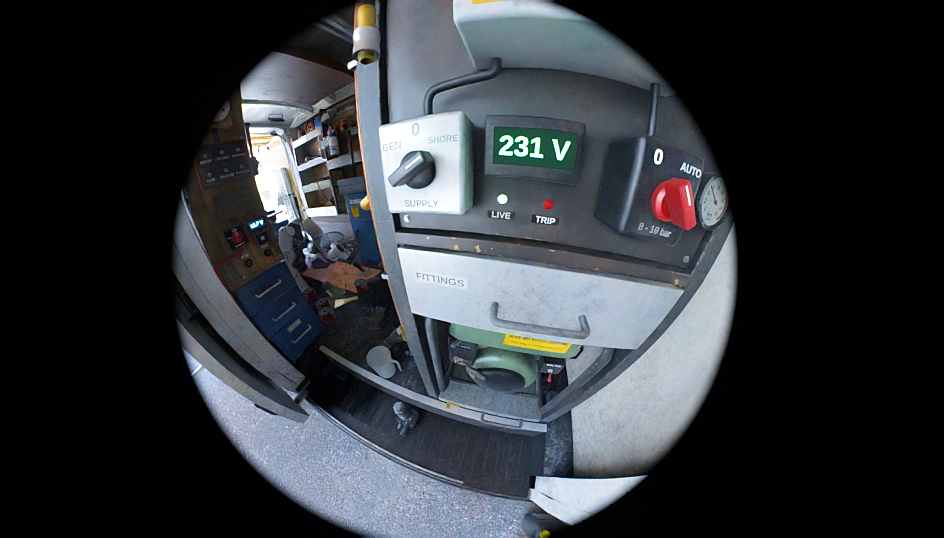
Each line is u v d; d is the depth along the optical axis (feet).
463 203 0.528
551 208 0.577
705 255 0.356
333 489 1.533
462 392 2.053
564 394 1.238
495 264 0.719
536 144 0.416
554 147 0.403
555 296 0.706
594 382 1.015
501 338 1.257
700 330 0.507
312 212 6.775
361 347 2.798
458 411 1.942
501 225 0.682
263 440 1.810
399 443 1.833
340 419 2.003
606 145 0.400
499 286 0.771
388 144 0.479
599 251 0.615
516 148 0.440
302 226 3.311
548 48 0.235
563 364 1.272
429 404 2.025
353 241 6.121
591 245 0.595
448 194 0.520
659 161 0.240
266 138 7.976
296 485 1.330
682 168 0.215
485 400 1.942
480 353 1.663
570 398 1.272
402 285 1.001
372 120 0.548
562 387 2.082
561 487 0.867
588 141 0.418
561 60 0.269
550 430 1.594
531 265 0.674
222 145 0.807
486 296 0.825
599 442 1.004
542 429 1.623
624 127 0.342
